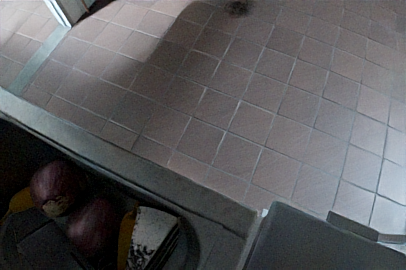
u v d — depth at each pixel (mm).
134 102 1265
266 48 1382
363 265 402
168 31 1439
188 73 1325
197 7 1510
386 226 1015
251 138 1182
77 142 253
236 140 1180
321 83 1292
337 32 1430
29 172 369
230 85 1294
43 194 267
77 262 259
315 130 1194
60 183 278
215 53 1372
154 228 246
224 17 1476
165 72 1330
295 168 1125
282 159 1142
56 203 270
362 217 1035
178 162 1144
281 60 1350
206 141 1180
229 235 218
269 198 1078
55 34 1460
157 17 1484
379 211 1041
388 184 1085
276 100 1258
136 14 1498
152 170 241
